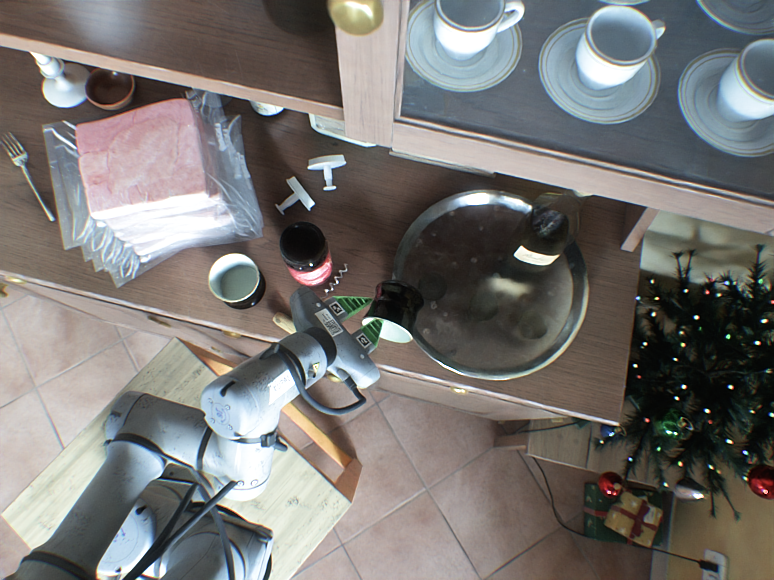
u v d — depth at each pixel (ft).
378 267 2.929
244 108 3.165
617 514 4.918
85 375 5.665
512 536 5.325
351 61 1.317
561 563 5.268
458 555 5.274
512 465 5.496
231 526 2.134
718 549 4.420
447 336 2.832
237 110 3.161
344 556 5.258
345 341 2.191
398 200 3.030
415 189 3.049
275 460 2.763
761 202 1.487
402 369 2.792
